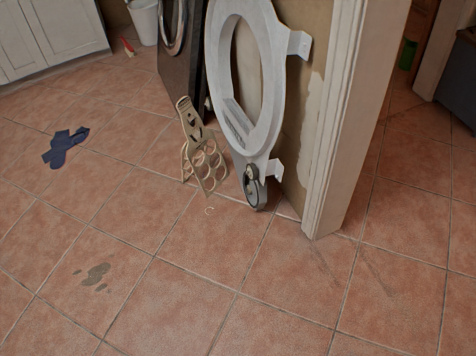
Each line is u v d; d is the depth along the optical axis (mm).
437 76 1605
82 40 1994
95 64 2162
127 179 1463
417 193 1341
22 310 1067
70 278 1155
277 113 883
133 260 1202
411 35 2261
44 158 1578
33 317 1052
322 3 654
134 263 1194
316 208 1069
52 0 1727
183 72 1471
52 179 1484
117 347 993
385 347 959
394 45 642
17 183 1478
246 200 1361
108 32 2493
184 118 1155
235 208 1338
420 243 1190
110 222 1316
